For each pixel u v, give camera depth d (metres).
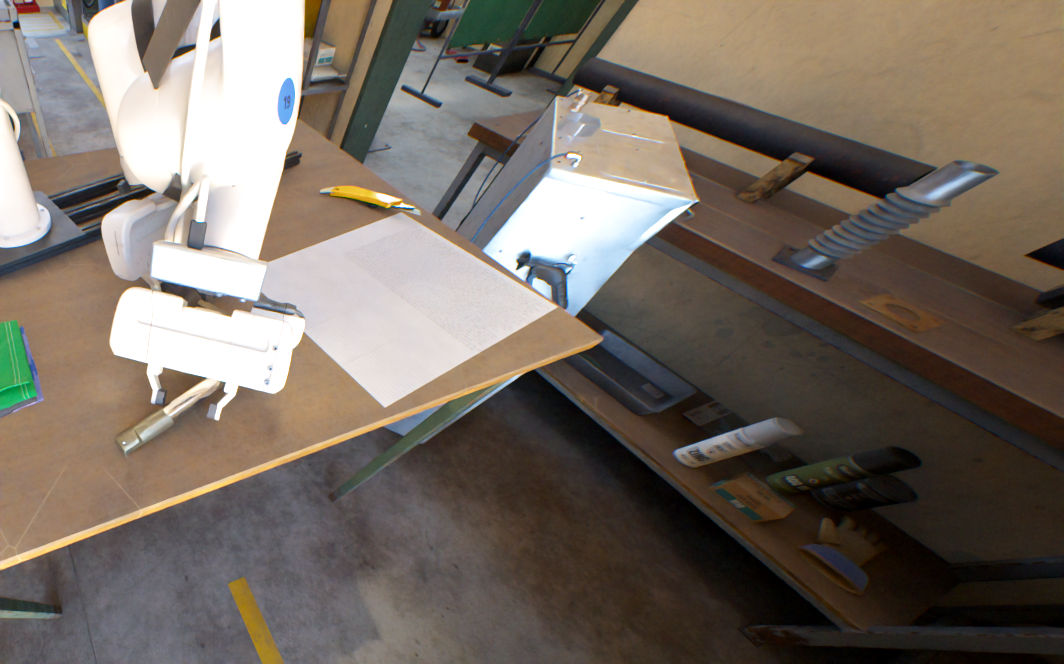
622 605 1.027
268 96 0.194
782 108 0.943
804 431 1.061
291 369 0.446
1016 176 0.744
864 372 0.952
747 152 1.007
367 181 0.700
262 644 0.962
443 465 1.251
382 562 1.078
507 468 1.249
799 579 0.883
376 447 1.284
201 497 1.176
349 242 0.591
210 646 0.959
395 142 2.614
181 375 0.439
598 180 0.616
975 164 0.625
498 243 0.751
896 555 0.914
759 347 1.087
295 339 0.343
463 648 0.965
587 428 1.341
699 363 1.202
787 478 0.979
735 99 0.999
